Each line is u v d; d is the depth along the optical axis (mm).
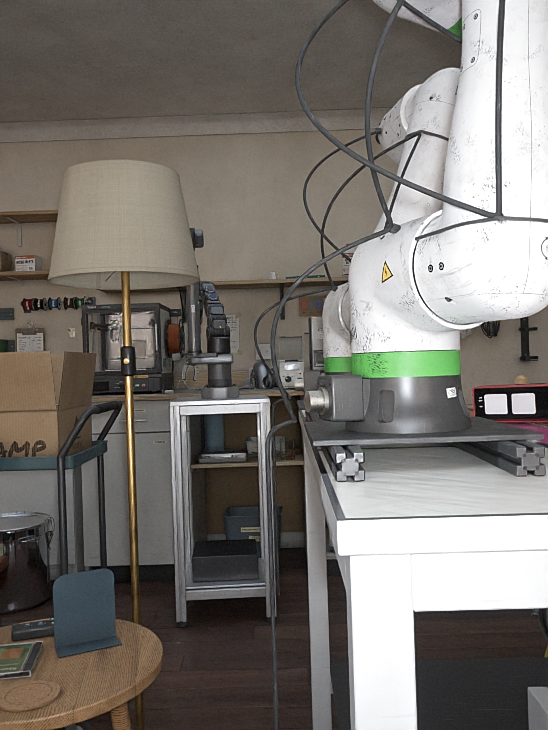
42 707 1023
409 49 3068
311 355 3358
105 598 1276
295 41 2956
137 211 1456
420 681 1687
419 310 759
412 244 747
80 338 3874
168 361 3585
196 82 3349
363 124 3844
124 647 1234
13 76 3214
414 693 538
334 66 3219
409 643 538
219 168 3864
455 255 682
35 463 1876
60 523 1853
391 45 3023
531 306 667
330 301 1408
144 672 1130
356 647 538
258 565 3002
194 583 2781
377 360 823
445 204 705
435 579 537
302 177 3857
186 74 3254
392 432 803
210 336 2892
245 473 3831
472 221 664
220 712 2039
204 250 3864
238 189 3862
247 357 3859
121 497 3267
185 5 2633
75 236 1455
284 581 3248
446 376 819
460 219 677
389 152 1479
